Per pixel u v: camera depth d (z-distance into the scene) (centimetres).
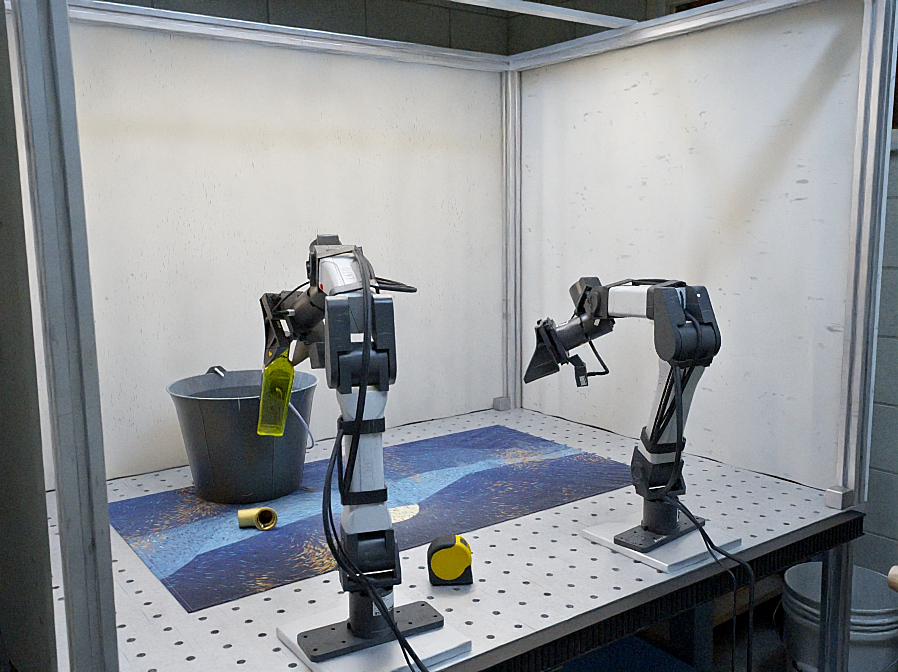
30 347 77.9
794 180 177.7
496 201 249.3
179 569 142.5
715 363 198.3
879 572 252.4
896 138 240.8
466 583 135.0
